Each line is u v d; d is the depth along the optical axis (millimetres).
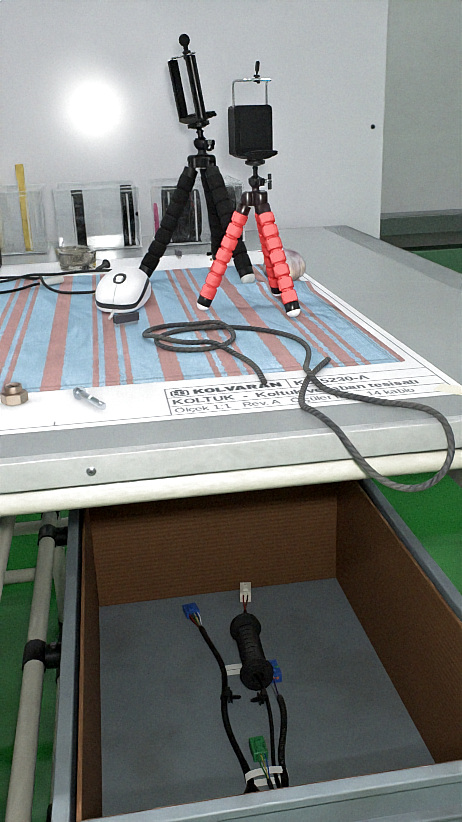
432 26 2959
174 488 566
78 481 541
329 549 1189
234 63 1452
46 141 1445
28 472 533
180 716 942
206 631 1095
